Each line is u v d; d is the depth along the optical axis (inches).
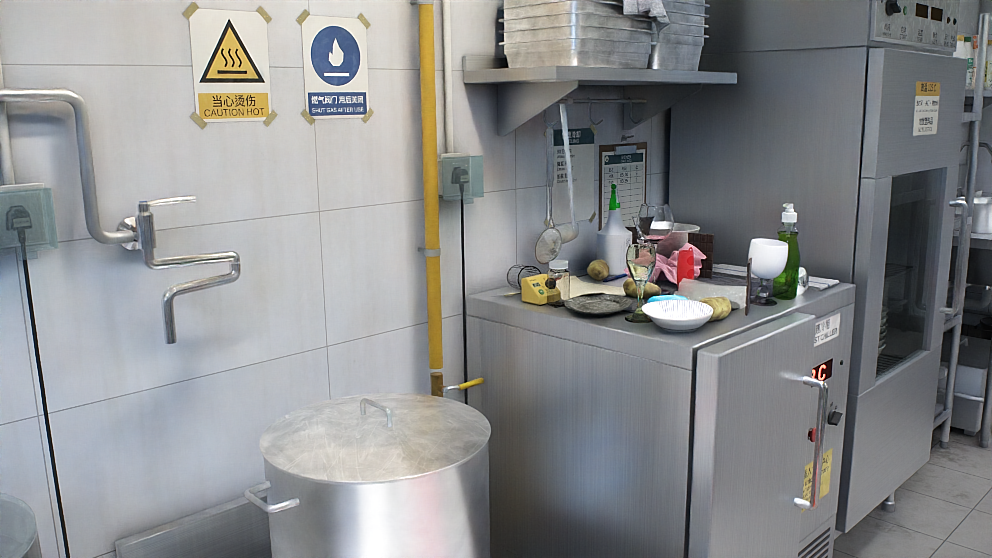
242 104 63.60
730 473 66.08
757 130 93.14
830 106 86.68
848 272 88.05
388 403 61.99
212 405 65.40
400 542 52.18
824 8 85.46
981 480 122.11
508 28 77.86
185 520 64.28
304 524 52.65
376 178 73.49
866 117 84.23
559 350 74.03
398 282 76.84
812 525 85.55
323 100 68.55
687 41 87.55
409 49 74.02
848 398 90.22
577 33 72.60
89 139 54.60
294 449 54.77
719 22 94.40
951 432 140.42
